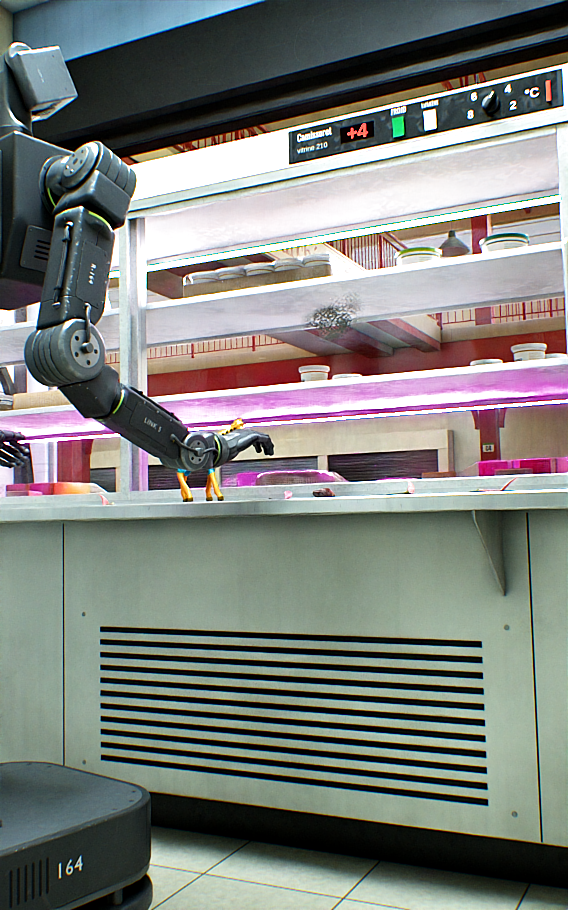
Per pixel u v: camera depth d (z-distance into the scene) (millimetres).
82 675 2184
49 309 1362
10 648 2288
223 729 2003
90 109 3387
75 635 2201
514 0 2696
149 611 2111
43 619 2248
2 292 1542
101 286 1404
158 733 2079
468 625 1780
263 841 1961
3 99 1579
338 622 1901
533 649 1722
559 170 1720
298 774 1919
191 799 2046
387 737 1838
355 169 1909
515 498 1504
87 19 3419
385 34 2875
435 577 1815
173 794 2052
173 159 2110
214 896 1686
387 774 1831
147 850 1455
